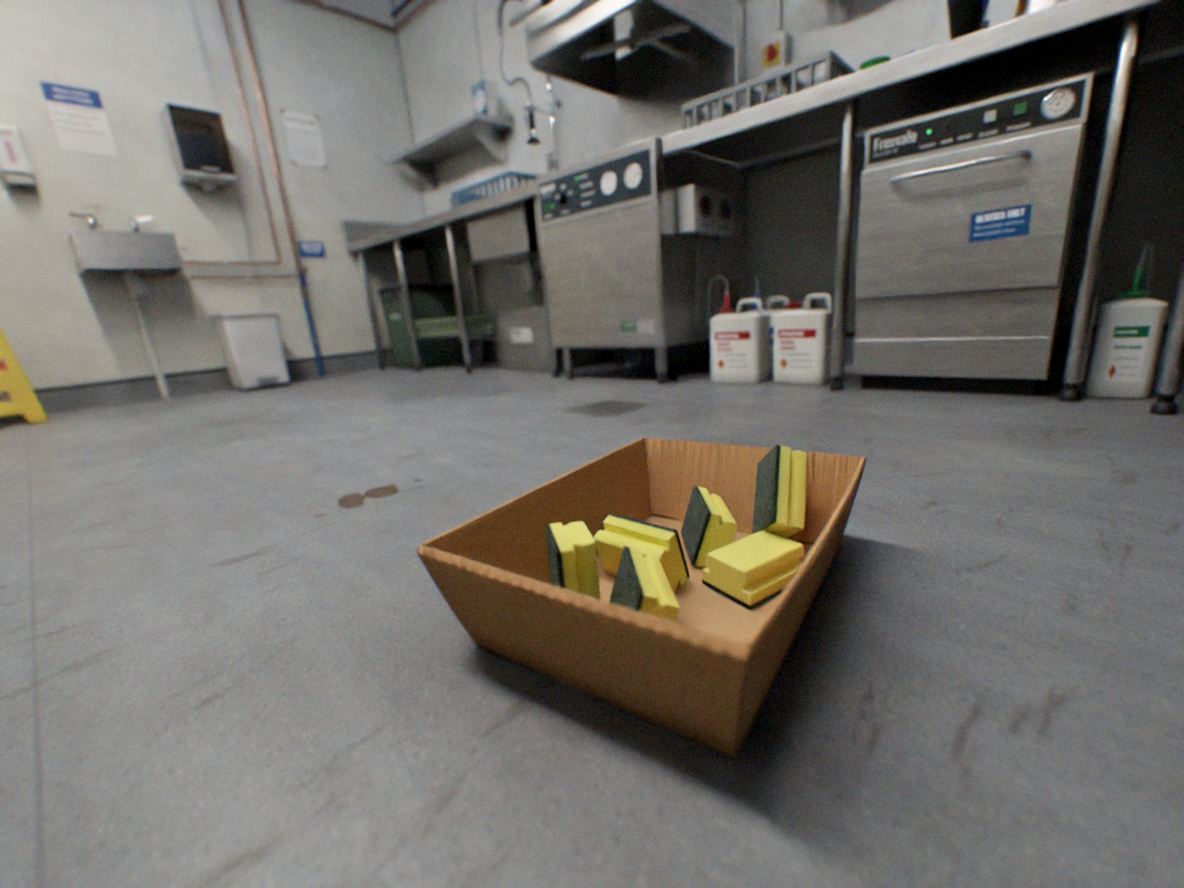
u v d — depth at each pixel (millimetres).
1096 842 294
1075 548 606
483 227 2702
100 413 2543
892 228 1440
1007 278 1302
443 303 3634
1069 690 402
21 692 497
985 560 596
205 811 357
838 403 1472
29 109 2469
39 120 2496
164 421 2125
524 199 2345
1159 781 326
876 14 1835
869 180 1448
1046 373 1322
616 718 409
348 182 3544
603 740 390
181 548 812
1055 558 588
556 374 2543
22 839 347
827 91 1437
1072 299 1681
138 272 2691
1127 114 1118
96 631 594
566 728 403
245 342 2981
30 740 435
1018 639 462
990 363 1394
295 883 306
